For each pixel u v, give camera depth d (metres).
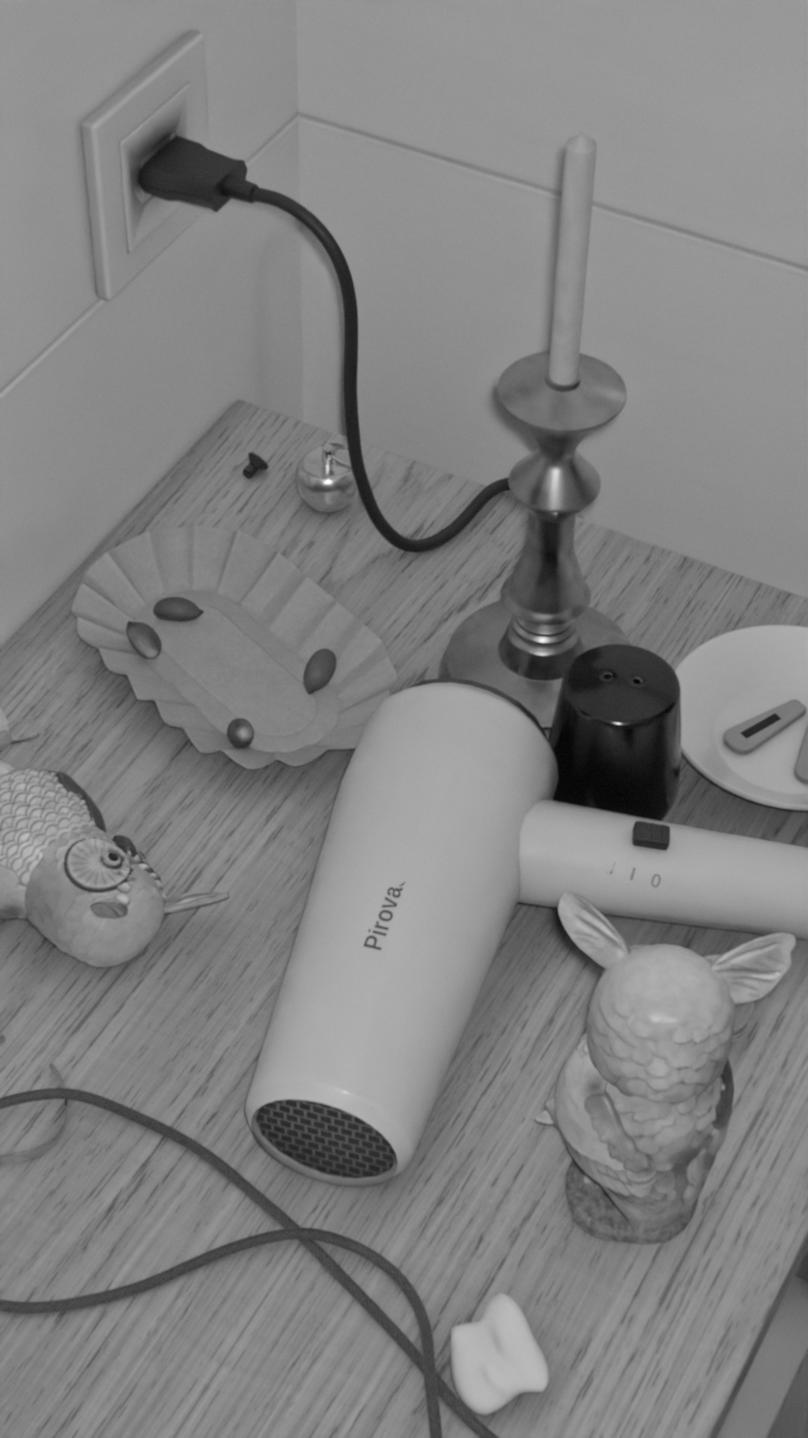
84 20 0.950
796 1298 1.385
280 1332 0.825
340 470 1.115
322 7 1.098
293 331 1.224
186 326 1.117
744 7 0.996
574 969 0.939
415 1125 0.839
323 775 1.010
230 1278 0.839
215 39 1.048
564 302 0.905
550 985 0.933
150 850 0.978
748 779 1.001
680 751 0.960
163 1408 0.804
